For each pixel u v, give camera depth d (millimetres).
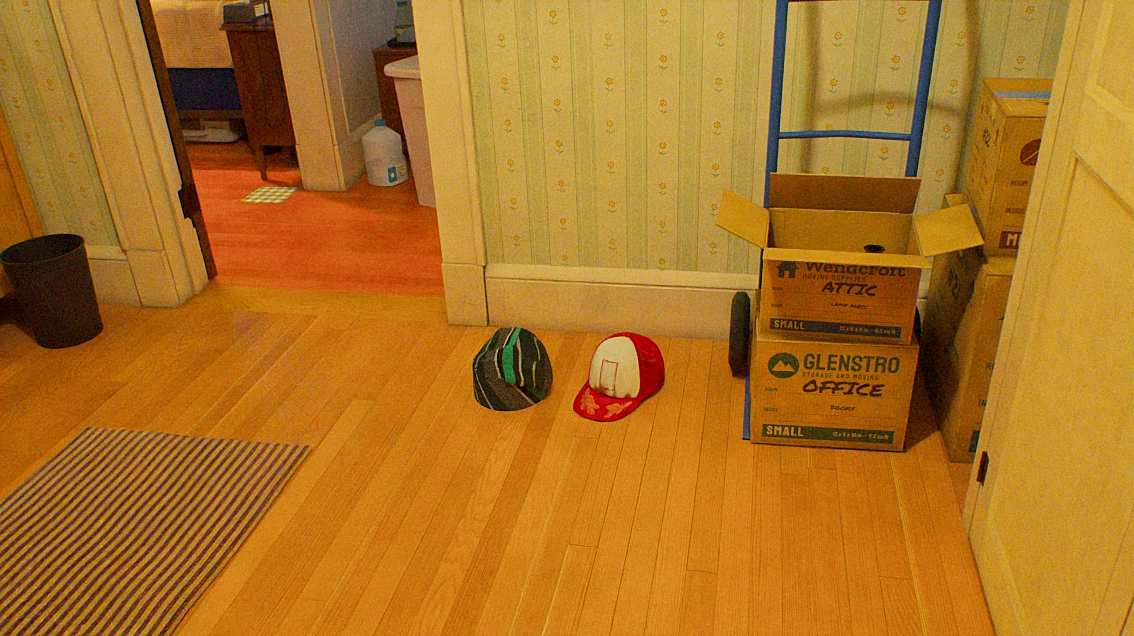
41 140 2539
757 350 1852
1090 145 1170
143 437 2077
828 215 1928
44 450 2065
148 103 2499
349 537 1755
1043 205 1346
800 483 1842
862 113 2057
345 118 3556
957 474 1845
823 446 1939
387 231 3186
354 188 3619
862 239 1936
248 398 2229
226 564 1698
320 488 1896
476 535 1745
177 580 1654
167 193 2621
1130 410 1004
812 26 1990
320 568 1681
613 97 2155
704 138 2157
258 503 1844
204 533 1769
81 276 2473
